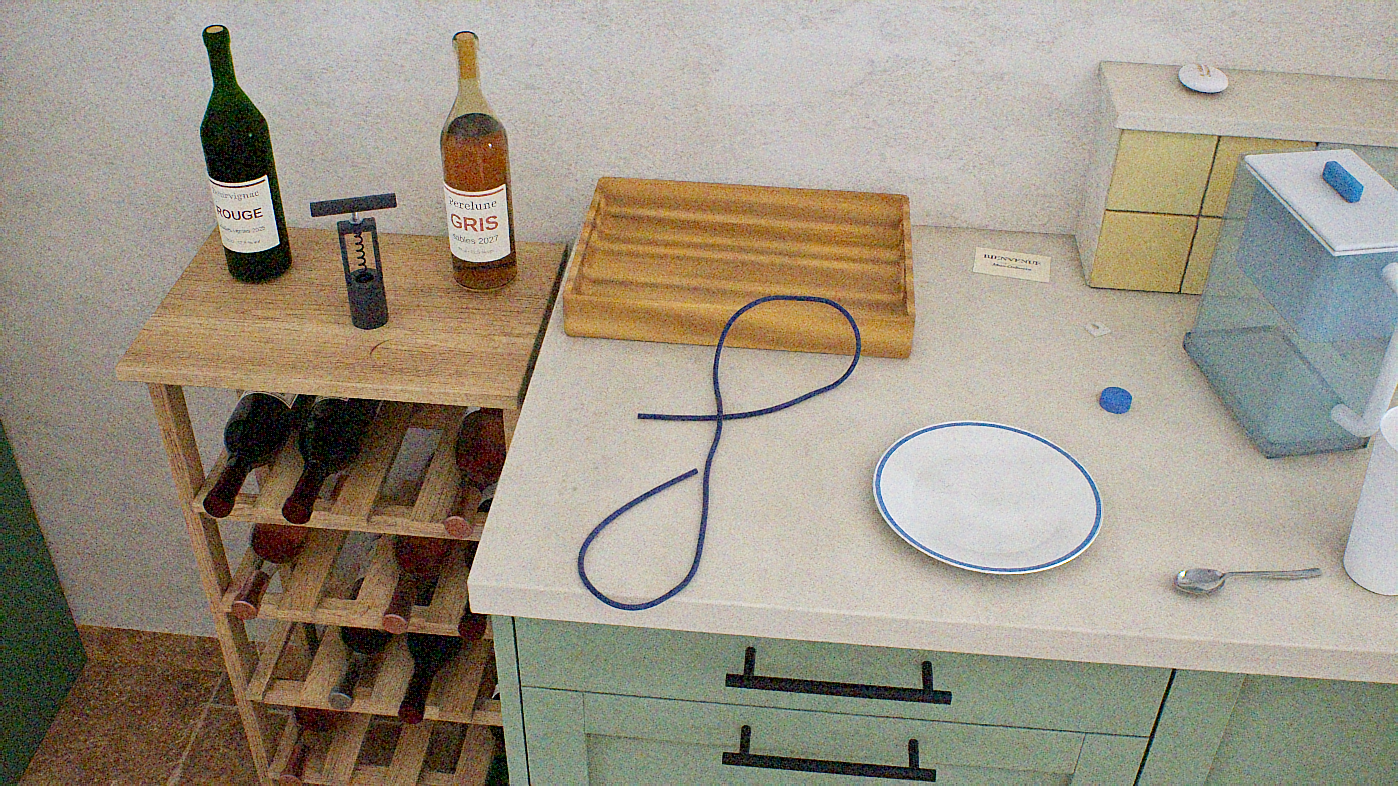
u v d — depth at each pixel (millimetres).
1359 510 1152
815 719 1320
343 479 1935
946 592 1164
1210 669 1144
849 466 1292
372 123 1639
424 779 1959
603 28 1540
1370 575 1157
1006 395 1382
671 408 1359
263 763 1954
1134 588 1169
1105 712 1275
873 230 1621
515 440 1317
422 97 1613
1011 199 1616
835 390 1385
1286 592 1167
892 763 1360
